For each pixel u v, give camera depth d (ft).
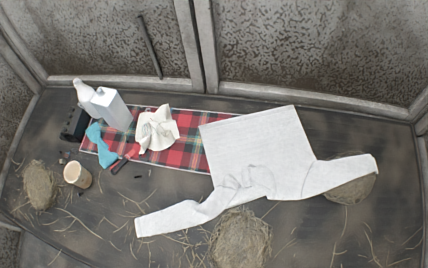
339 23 1.868
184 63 2.794
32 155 2.812
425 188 2.283
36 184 2.368
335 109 2.891
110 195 2.483
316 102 2.829
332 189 2.206
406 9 1.438
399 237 1.925
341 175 2.191
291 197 2.341
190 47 2.415
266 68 2.633
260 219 2.203
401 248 1.852
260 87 2.896
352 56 2.164
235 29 2.228
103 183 2.558
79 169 2.542
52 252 2.118
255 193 2.362
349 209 2.207
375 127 2.651
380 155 2.458
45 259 2.062
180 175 2.561
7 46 2.474
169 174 2.573
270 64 2.564
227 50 2.499
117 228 2.295
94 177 2.604
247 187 2.381
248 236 2.039
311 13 1.867
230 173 2.482
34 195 2.323
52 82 3.414
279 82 2.796
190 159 2.642
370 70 2.247
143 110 3.012
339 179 2.181
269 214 2.285
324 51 2.217
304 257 2.021
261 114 2.852
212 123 2.837
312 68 2.472
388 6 1.505
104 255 2.138
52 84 3.473
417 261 1.708
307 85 2.735
